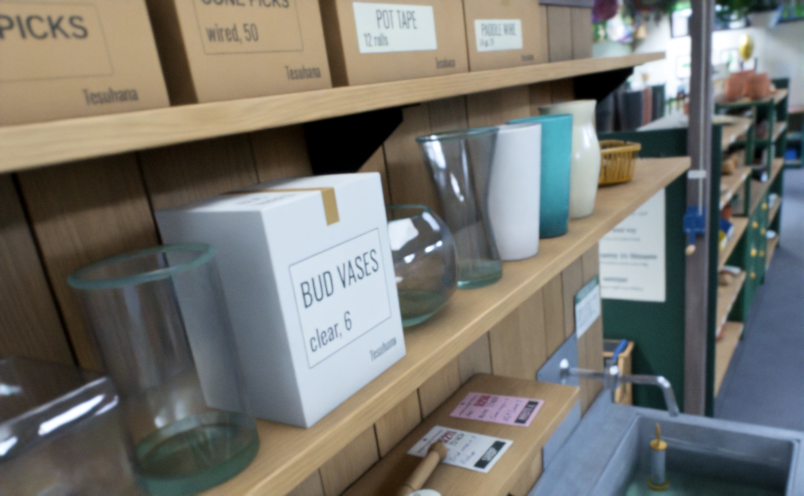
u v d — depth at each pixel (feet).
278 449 1.717
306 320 1.765
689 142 9.859
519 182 2.993
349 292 1.919
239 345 1.828
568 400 3.799
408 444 3.558
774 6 19.704
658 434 6.136
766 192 16.546
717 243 10.437
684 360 11.419
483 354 4.409
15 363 1.882
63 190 1.951
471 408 3.847
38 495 1.652
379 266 2.042
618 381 5.438
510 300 2.694
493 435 3.533
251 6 1.768
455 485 3.140
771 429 6.023
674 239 10.781
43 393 1.956
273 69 1.854
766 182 16.480
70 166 1.963
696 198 10.086
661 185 4.731
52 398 1.980
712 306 10.829
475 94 4.021
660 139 10.352
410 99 2.308
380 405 1.968
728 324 14.469
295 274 1.714
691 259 10.451
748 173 13.357
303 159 2.809
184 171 2.301
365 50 2.181
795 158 32.438
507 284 2.815
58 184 1.937
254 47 1.787
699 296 10.589
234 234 1.676
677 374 11.580
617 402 11.213
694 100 9.622
